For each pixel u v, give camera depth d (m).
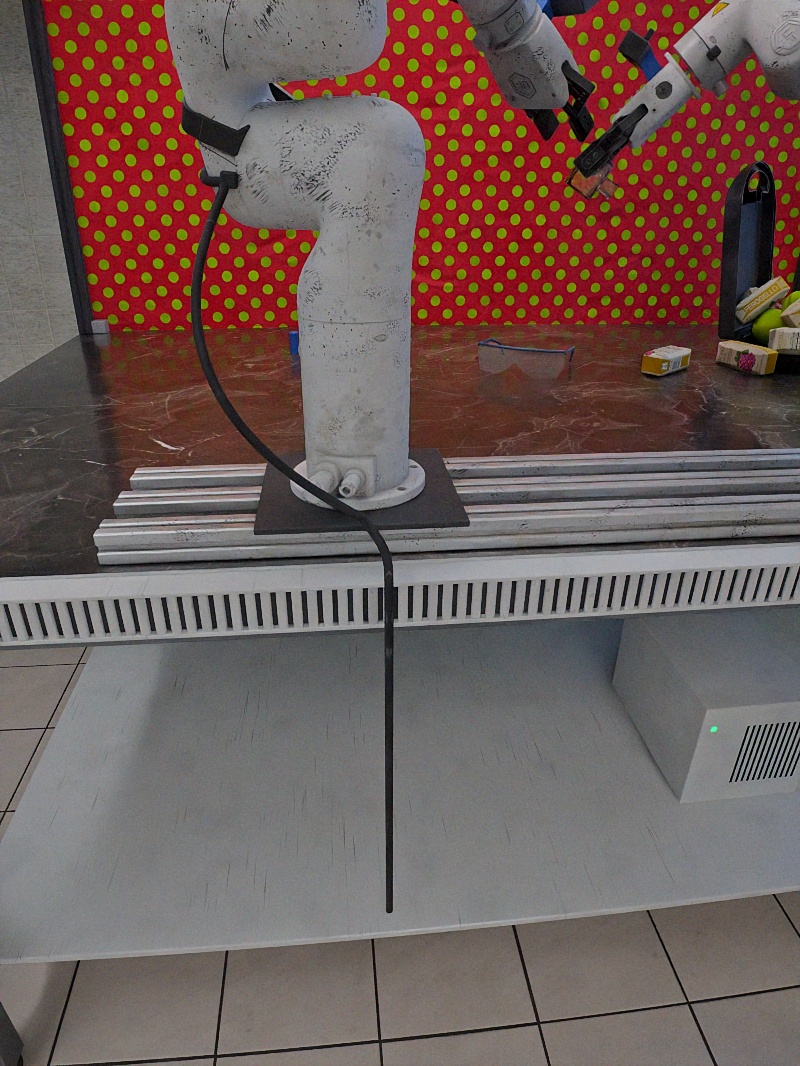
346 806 1.099
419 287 1.540
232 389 1.068
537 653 1.468
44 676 1.745
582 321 1.612
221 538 0.567
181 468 0.685
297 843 1.034
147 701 1.320
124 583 0.549
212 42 0.449
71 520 0.646
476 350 1.335
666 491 0.659
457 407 0.985
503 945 1.125
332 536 0.577
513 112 1.397
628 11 1.332
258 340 1.414
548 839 1.043
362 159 0.468
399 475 0.606
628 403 1.012
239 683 1.372
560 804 1.104
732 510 0.606
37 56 1.248
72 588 0.541
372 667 1.422
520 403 1.006
